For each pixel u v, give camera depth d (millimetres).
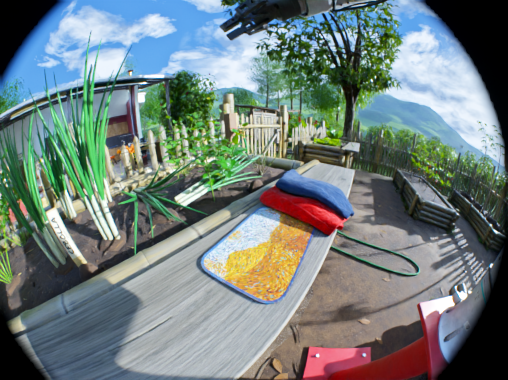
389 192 2124
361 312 619
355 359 364
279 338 605
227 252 237
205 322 136
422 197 1301
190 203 493
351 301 714
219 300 164
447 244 723
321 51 2188
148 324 122
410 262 800
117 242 287
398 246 1013
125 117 6862
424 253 805
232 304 158
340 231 1381
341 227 256
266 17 178
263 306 154
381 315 541
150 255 232
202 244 259
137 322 121
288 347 547
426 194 1354
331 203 283
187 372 80
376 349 363
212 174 452
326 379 321
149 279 184
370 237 1222
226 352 104
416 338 260
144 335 108
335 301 749
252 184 540
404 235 1117
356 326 549
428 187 1588
